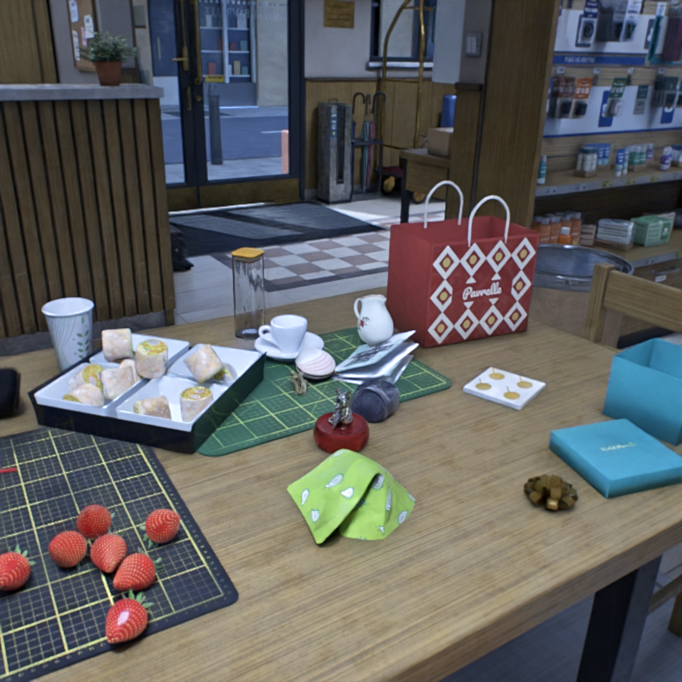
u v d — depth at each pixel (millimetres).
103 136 2888
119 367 1016
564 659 1577
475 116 2845
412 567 748
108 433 967
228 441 971
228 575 731
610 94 2986
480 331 1335
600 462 897
